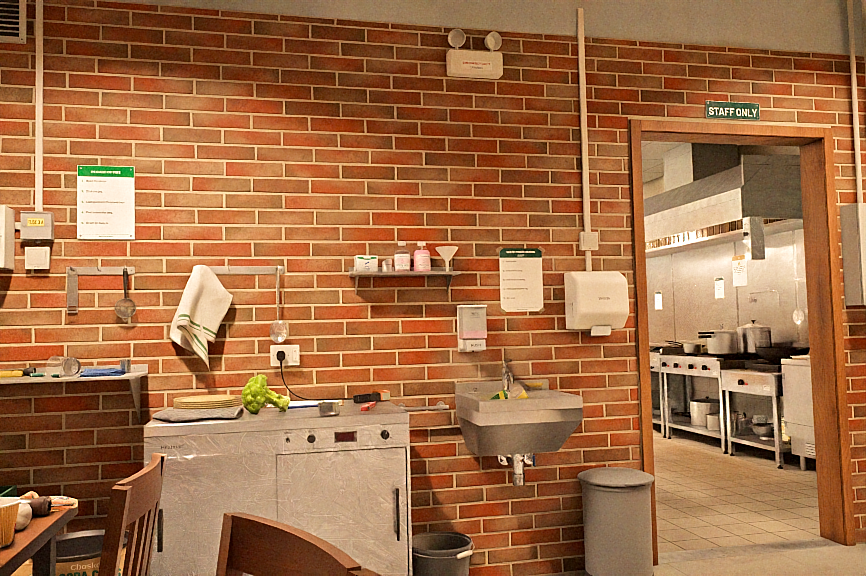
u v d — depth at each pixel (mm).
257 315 3100
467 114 3366
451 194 3326
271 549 1030
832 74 3832
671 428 7134
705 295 7749
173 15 3097
